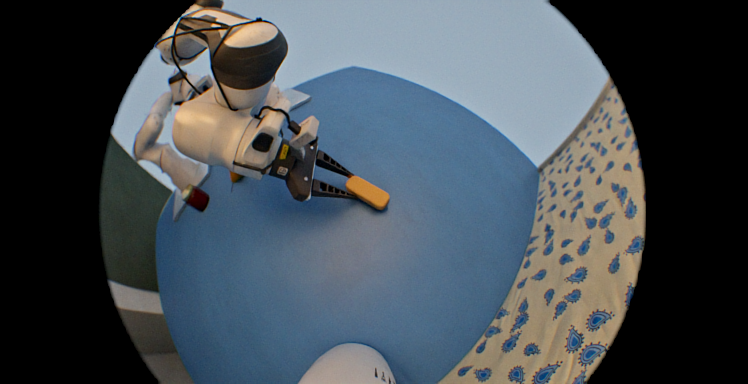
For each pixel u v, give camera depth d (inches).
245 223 12.07
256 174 6.73
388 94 21.09
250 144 5.20
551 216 8.86
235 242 11.25
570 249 4.64
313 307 9.47
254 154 5.73
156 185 14.82
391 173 14.07
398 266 10.78
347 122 17.49
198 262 9.91
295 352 7.73
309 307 9.45
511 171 14.82
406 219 12.25
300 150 7.54
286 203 12.90
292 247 11.29
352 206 12.73
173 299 6.68
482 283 9.87
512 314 6.90
